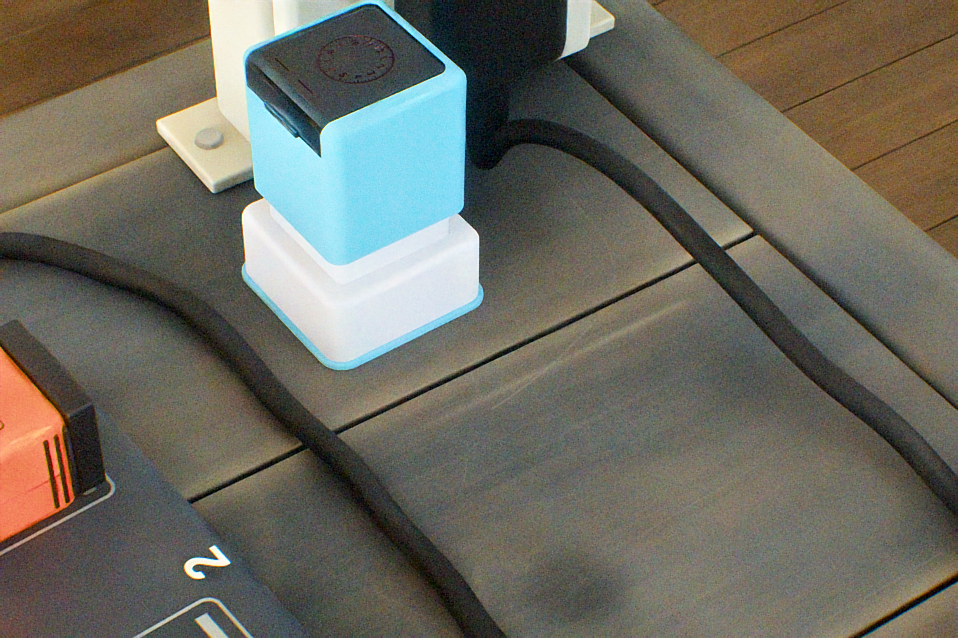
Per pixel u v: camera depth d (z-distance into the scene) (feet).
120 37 6.553
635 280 1.705
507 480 1.563
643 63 1.887
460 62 1.652
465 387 1.625
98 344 1.652
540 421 1.603
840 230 1.744
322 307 1.604
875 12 6.673
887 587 1.501
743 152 1.808
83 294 1.688
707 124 1.832
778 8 6.681
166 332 1.661
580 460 1.577
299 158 1.548
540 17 1.670
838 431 1.599
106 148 1.807
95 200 1.762
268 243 1.641
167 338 1.657
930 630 1.475
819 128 6.297
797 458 1.580
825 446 1.589
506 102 1.735
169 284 1.667
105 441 1.496
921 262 1.720
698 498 1.554
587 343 1.658
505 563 1.512
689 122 1.834
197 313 1.648
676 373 1.637
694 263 1.726
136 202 1.761
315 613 1.481
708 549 1.522
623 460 1.577
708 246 1.630
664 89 1.863
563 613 1.483
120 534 1.440
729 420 1.605
